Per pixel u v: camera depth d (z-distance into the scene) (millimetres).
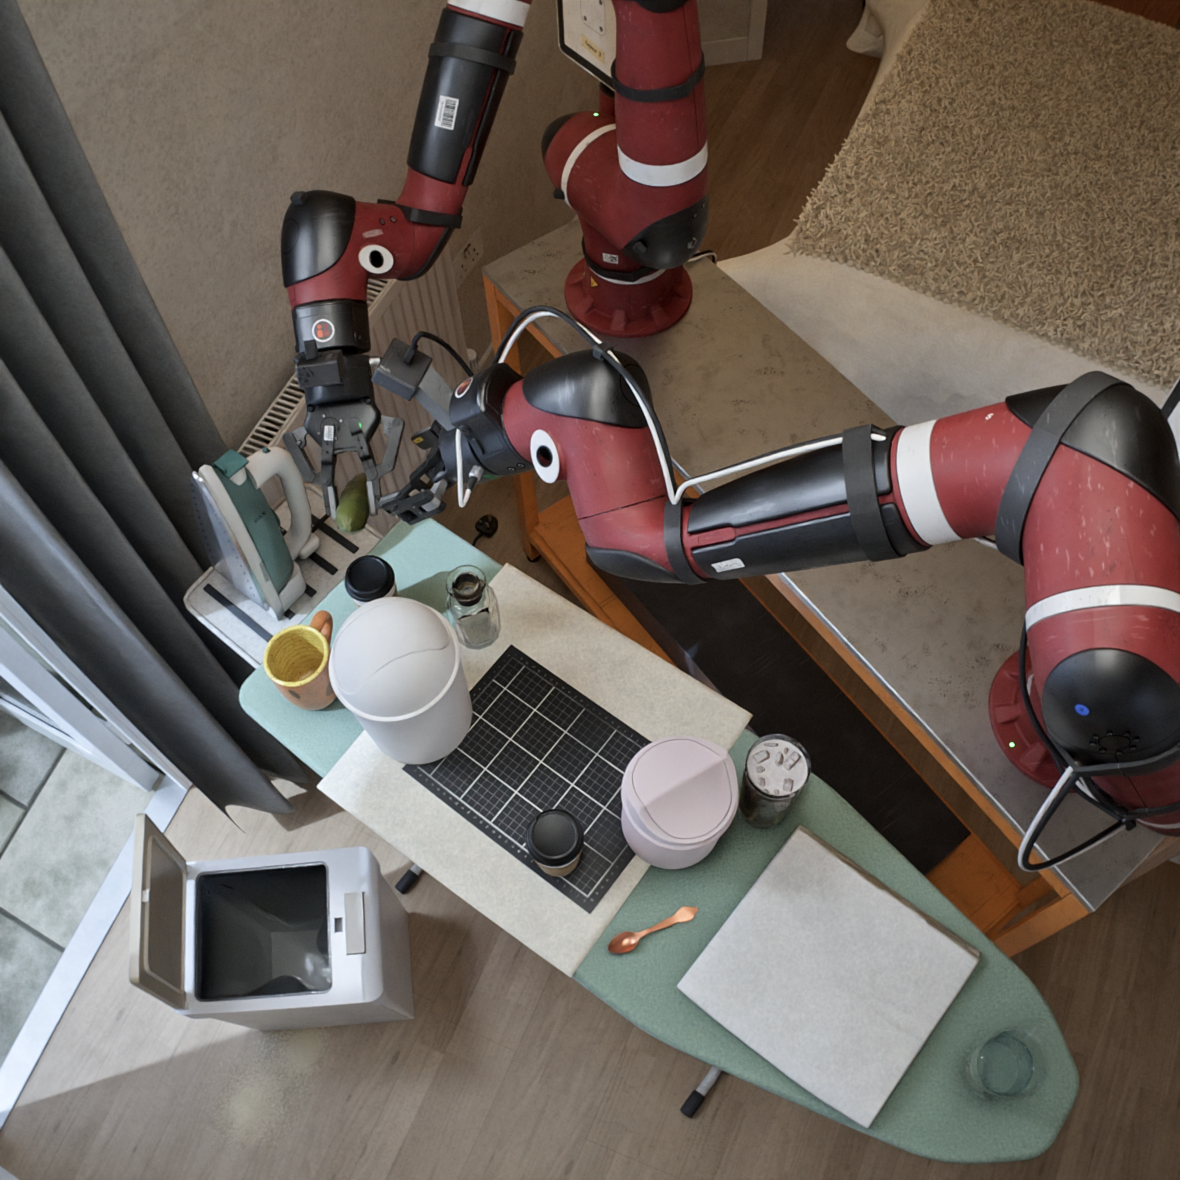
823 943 1157
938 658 1318
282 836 2157
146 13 1189
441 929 2056
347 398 1061
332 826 2167
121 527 1440
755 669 2058
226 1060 1920
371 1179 1809
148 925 1400
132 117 1247
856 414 1520
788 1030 1101
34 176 1040
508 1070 1914
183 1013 1576
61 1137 1830
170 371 1327
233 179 1500
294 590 1427
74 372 1118
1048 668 596
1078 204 2152
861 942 1157
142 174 1310
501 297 1697
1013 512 638
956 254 2040
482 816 1250
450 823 1249
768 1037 1099
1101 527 584
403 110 1882
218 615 1435
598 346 853
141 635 1413
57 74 1098
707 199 1224
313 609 1438
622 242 1271
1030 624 617
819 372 1562
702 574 843
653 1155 1828
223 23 1332
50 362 1095
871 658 1320
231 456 1256
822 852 1213
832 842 1227
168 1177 1800
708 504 816
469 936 2048
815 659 2192
